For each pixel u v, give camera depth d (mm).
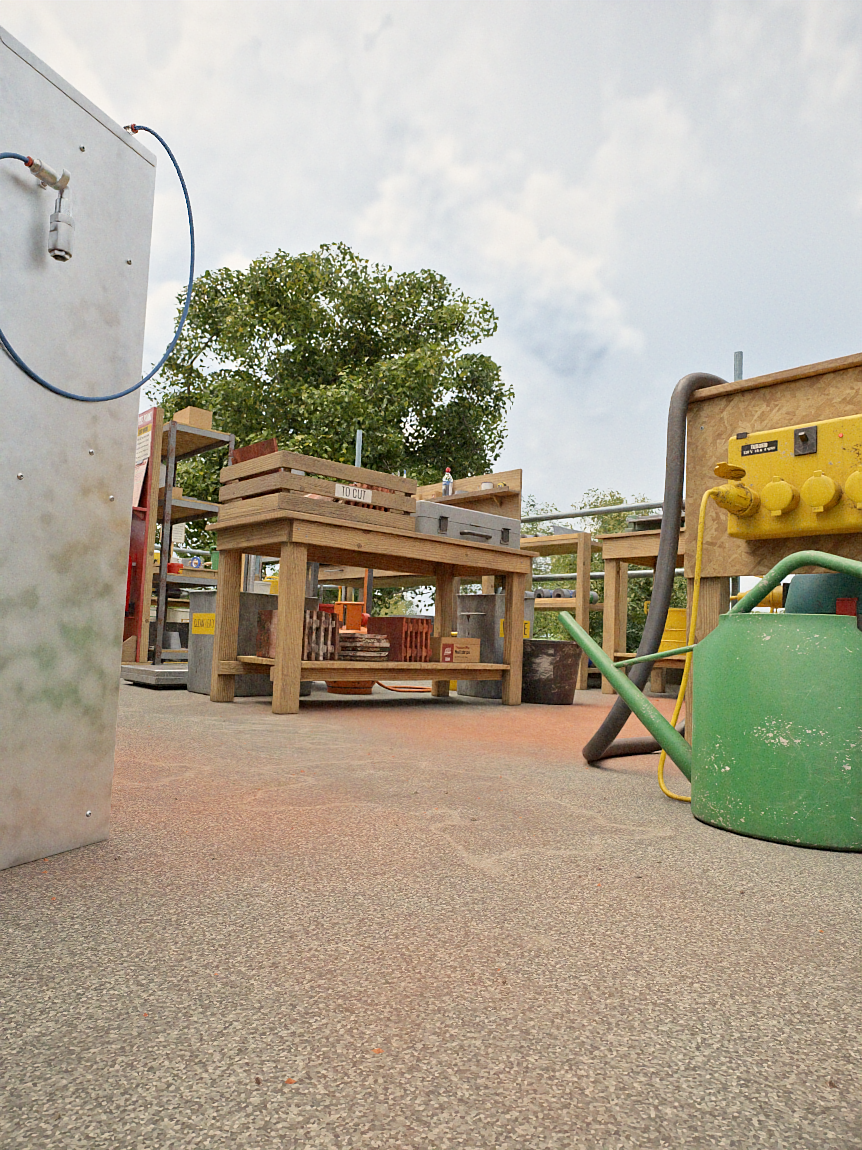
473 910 697
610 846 949
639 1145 377
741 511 1419
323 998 517
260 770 1359
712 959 608
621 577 4600
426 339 35788
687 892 781
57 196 808
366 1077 426
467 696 3422
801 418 1468
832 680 978
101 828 871
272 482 2413
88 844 855
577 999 530
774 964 603
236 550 2701
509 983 551
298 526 2359
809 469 1375
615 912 706
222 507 2657
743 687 1039
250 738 1781
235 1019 484
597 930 660
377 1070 434
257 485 2484
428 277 34319
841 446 1338
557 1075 436
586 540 4374
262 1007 501
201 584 5009
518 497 5304
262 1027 476
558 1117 397
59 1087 406
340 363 36598
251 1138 371
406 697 3226
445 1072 434
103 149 864
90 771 856
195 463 31802
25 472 776
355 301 34653
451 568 3408
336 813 1054
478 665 2911
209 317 33158
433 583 5586
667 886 798
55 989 515
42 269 792
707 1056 463
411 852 877
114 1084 411
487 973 566
